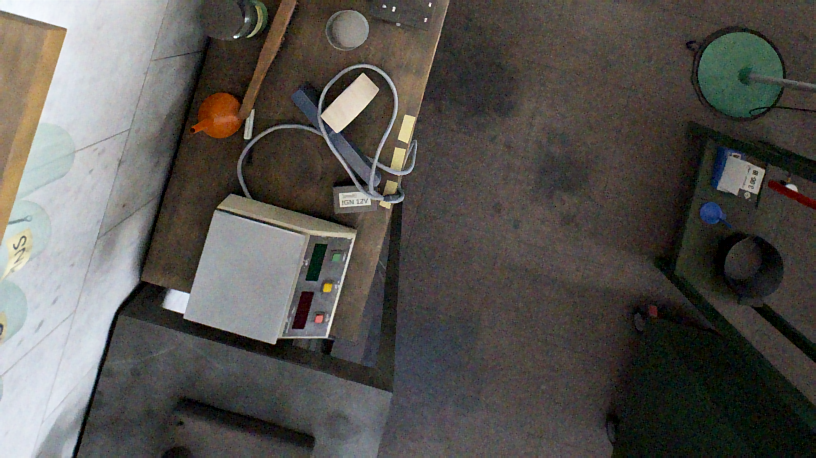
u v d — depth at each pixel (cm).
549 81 166.8
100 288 69.7
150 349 75.7
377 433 75.1
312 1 82.1
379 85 81.4
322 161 80.9
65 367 66.0
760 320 163.2
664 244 164.3
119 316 75.9
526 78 166.9
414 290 163.8
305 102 75.9
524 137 166.0
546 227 164.6
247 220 72.6
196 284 72.1
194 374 75.5
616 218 164.7
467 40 167.5
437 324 163.3
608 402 162.1
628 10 167.9
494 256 164.2
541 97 166.6
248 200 78.4
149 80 67.1
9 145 31.6
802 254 164.1
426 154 165.8
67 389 68.2
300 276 73.8
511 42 167.4
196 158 80.9
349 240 76.4
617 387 162.3
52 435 67.6
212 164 80.9
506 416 161.9
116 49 57.3
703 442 117.0
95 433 75.2
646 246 164.3
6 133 31.7
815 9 167.8
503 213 164.9
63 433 70.7
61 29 33.1
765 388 128.8
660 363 139.0
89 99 54.8
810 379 162.3
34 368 58.7
